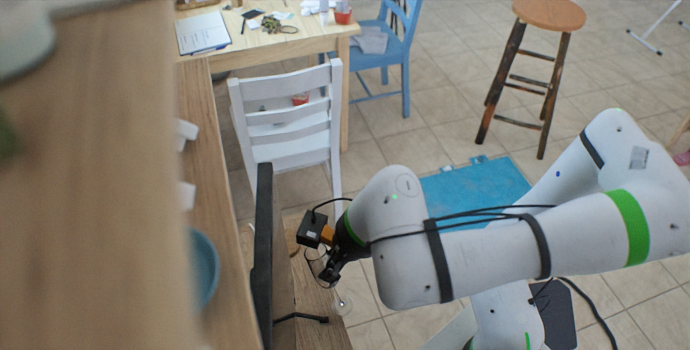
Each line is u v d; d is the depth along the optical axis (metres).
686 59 3.159
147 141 0.195
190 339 0.138
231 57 1.813
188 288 0.157
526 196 0.922
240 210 2.146
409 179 0.727
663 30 3.466
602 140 0.755
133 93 0.220
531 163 2.372
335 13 1.842
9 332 0.133
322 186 2.254
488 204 2.126
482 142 2.457
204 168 0.601
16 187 0.176
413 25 2.177
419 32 3.310
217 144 0.633
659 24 3.538
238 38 1.802
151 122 0.204
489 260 0.641
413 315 1.782
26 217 0.165
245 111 1.933
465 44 3.202
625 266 0.642
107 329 0.135
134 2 0.294
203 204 0.558
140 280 0.147
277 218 0.833
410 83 2.857
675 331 1.706
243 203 2.176
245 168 2.338
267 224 0.726
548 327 1.667
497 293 0.930
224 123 2.586
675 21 3.588
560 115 2.657
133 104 0.214
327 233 0.893
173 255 0.155
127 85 0.225
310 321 1.113
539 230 0.644
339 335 1.088
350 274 1.912
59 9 0.281
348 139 2.492
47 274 0.148
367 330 1.738
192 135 0.616
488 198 2.151
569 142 2.491
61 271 0.149
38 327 0.134
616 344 1.661
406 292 0.646
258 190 0.776
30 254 0.153
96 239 0.159
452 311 1.792
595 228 0.622
